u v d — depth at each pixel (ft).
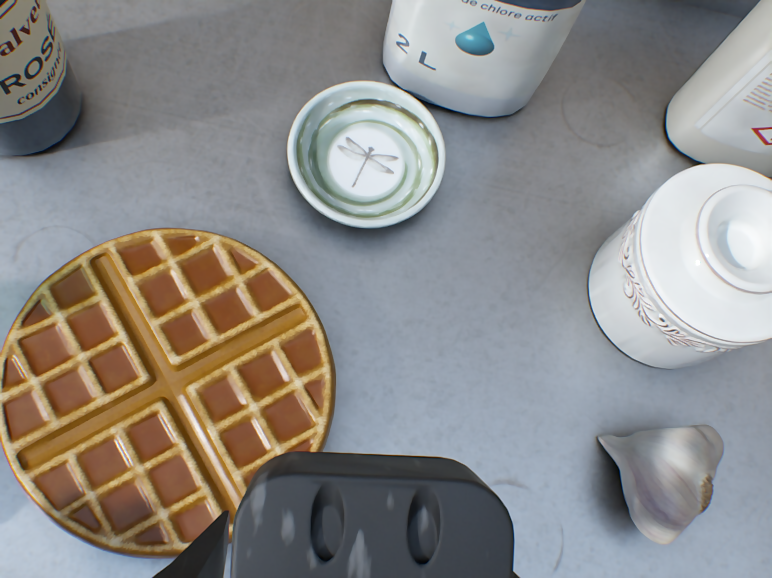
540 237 1.776
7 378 1.451
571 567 1.602
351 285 1.698
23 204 1.662
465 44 1.584
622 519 1.638
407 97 1.740
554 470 1.648
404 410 1.644
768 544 1.660
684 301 1.463
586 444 1.669
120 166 1.707
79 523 1.400
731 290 1.463
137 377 1.477
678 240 1.489
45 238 1.649
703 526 1.654
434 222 1.756
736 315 1.466
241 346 1.522
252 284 1.546
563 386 1.695
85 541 1.401
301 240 1.711
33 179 1.678
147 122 1.739
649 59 1.927
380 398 1.644
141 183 1.702
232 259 1.550
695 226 1.443
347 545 0.464
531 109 1.855
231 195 1.719
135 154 1.717
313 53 1.827
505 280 1.741
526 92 1.738
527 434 1.660
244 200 1.719
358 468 0.488
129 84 1.756
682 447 1.516
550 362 1.706
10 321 1.599
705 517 1.659
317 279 1.693
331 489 0.467
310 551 0.463
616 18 1.945
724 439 1.707
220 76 1.786
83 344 1.481
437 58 1.651
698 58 1.943
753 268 1.482
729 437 1.709
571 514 1.629
